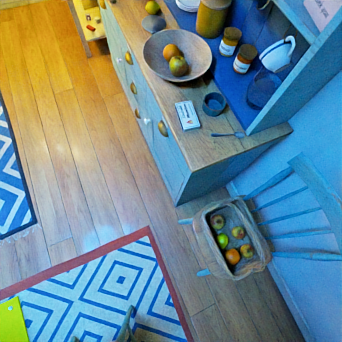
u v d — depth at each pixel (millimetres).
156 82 866
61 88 1864
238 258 995
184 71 835
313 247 990
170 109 826
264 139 813
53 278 1352
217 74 878
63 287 1339
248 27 853
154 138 1359
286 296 1373
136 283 1382
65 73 1924
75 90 1868
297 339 1345
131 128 1779
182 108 803
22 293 1309
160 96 843
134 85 1297
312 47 454
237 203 1084
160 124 961
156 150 1439
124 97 1882
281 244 1240
